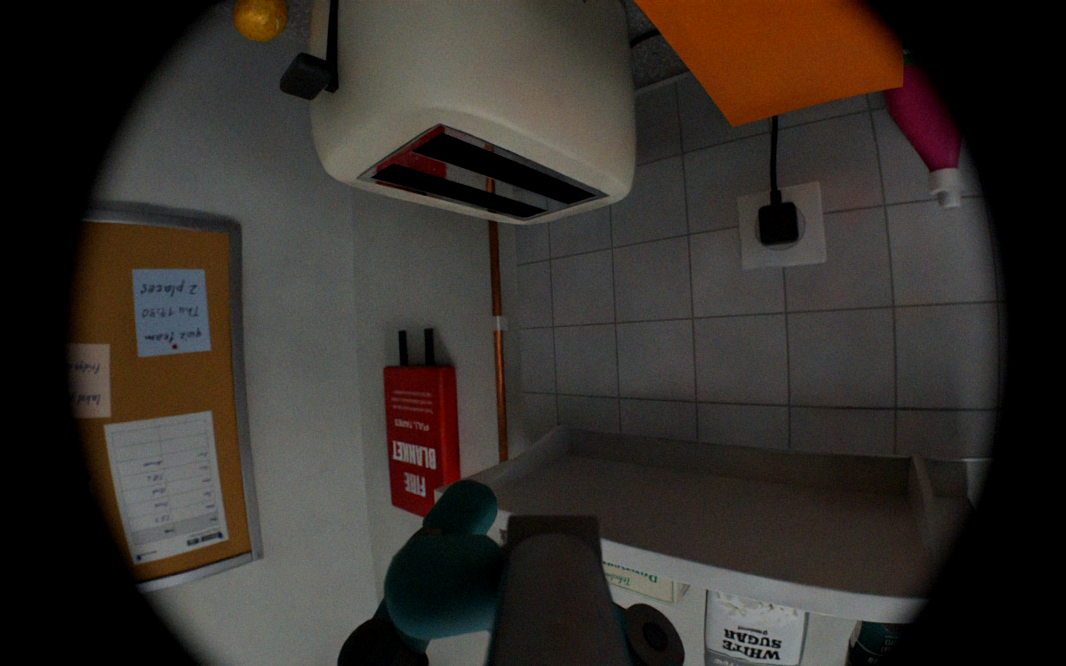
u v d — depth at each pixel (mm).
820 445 403
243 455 733
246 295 766
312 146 875
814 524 332
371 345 914
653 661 101
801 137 402
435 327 779
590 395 567
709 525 353
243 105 752
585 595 66
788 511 363
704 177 467
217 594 680
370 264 908
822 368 401
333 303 913
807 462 420
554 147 267
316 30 248
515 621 60
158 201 639
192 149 681
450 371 729
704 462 488
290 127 834
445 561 95
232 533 708
